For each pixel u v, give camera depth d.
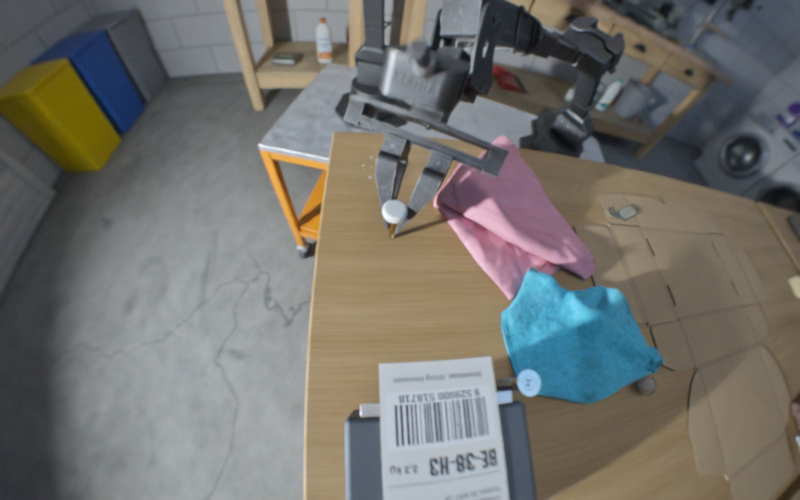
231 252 1.078
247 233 1.132
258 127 1.463
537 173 0.389
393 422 0.148
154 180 1.187
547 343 0.257
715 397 0.250
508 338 0.258
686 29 1.427
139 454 0.660
